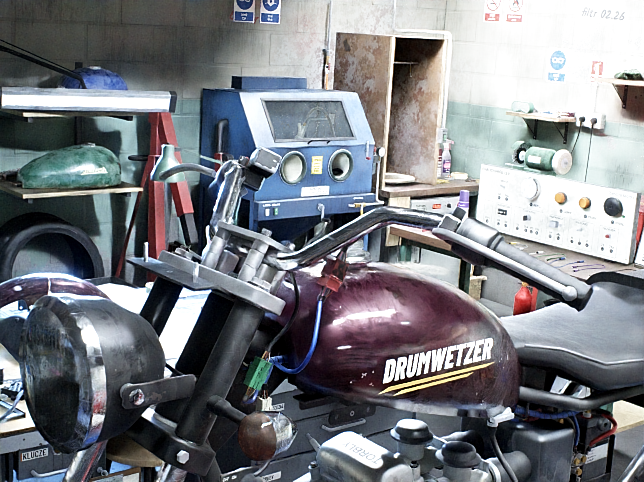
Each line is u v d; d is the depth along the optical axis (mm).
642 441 4748
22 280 3537
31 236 5315
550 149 6571
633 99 6071
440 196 6687
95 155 5081
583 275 4136
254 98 5776
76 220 5725
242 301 1191
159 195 5269
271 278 1260
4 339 3292
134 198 5926
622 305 1852
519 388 1543
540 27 6550
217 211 1381
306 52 6488
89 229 5785
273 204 5739
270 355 1329
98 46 5603
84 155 5062
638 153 6076
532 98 6649
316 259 1222
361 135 6140
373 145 6179
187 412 1179
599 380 1619
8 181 5170
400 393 1300
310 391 1342
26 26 5332
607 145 6238
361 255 1380
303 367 1243
